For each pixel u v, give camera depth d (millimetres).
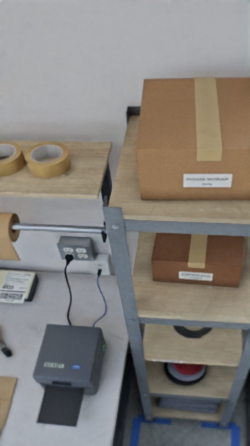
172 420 2385
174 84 1072
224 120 967
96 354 1584
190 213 1006
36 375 1530
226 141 920
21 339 1797
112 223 1037
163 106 1015
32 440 1533
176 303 1415
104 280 1960
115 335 1783
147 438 2332
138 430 2360
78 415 1504
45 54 1158
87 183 1236
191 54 1114
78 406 1525
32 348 1768
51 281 1975
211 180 976
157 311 1401
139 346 1584
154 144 928
